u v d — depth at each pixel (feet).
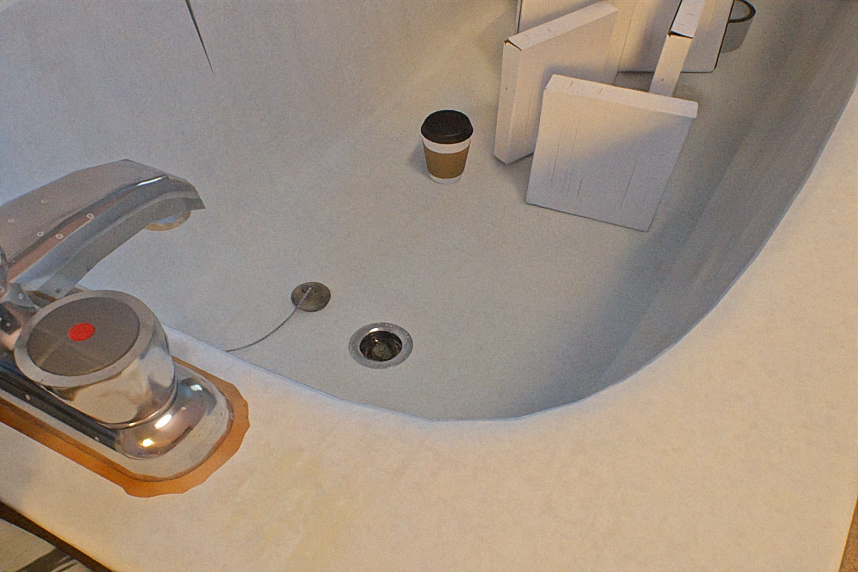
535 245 3.007
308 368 2.607
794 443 0.985
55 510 0.935
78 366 0.776
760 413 1.016
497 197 3.208
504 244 3.015
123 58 2.248
